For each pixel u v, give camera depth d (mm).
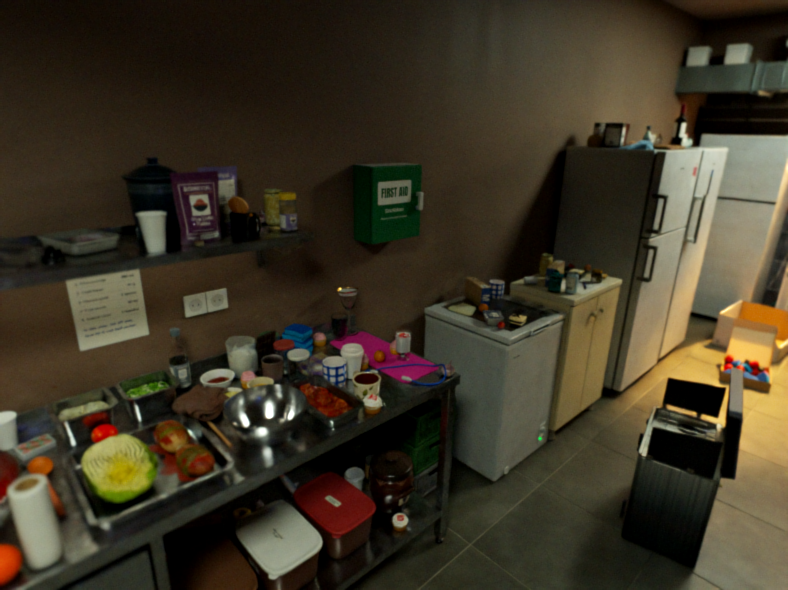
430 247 2772
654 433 2098
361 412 1721
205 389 1741
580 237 3509
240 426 1455
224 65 1755
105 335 1704
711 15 4452
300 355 1849
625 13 3623
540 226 3546
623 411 3394
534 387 2712
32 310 1540
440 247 2833
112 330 1715
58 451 1480
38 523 1056
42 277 1243
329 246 2280
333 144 2155
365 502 2018
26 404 1593
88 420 1508
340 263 2350
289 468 1488
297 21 1901
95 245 1419
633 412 3384
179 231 1613
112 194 1613
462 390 2688
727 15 4437
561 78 3256
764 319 4696
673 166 3142
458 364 2669
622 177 3214
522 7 2802
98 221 1604
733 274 4849
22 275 1214
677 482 2111
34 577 1072
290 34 1895
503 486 2651
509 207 3214
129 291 1722
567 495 2597
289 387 1673
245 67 1808
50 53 1414
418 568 2145
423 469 2478
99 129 1543
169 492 1271
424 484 2521
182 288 1852
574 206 3493
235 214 1657
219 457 1438
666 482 2137
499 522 2407
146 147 1647
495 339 2446
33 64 1395
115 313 1708
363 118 2231
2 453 1262
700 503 2080
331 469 2446
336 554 1924
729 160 4677
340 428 1627
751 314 4769
